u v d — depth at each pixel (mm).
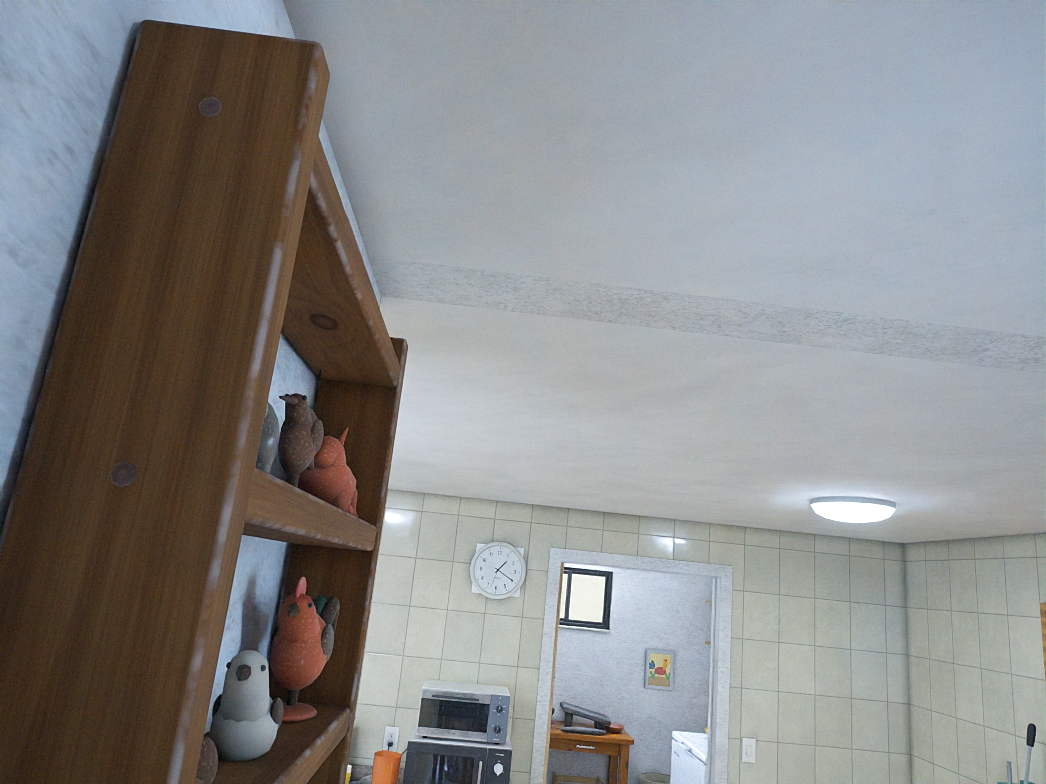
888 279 916
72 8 306
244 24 488
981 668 3409
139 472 300
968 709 3465
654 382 1467
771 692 3892
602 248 910
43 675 279
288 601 626
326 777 694
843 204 758
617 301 1073
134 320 315
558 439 2147
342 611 731
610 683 6644
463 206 841
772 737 3838
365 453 771
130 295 318
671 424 1814
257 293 322
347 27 578
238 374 313
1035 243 796
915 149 657
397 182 803
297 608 621
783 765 3808
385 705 3743
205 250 325
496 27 562
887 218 776
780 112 626
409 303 1166
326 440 648
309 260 474
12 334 291
